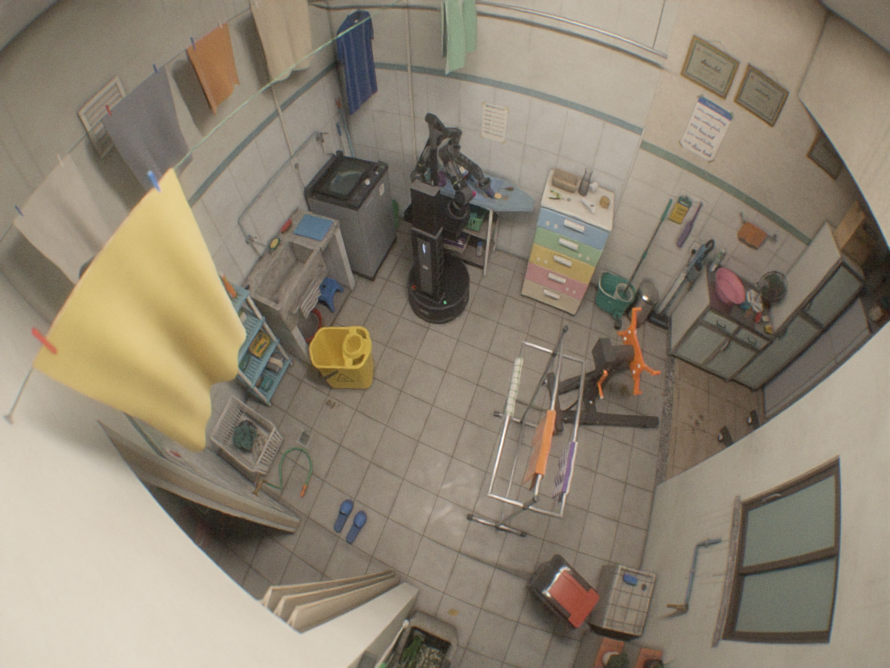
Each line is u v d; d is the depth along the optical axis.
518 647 2.044
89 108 0.971
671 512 2.131
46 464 0.324
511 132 2.706
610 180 2.611
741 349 2.551
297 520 2.456
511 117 2.602
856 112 0.723
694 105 1.824
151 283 0.593
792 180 1.679
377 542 2.446
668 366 3.078
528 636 2.080
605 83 2.064
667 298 3.145
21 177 0.717
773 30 1.115
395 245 3.822
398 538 2.463
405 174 3.520
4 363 0.371
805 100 1.181
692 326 2.716
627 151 2.355
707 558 1.494
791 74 1.214
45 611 0.126
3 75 0.422
